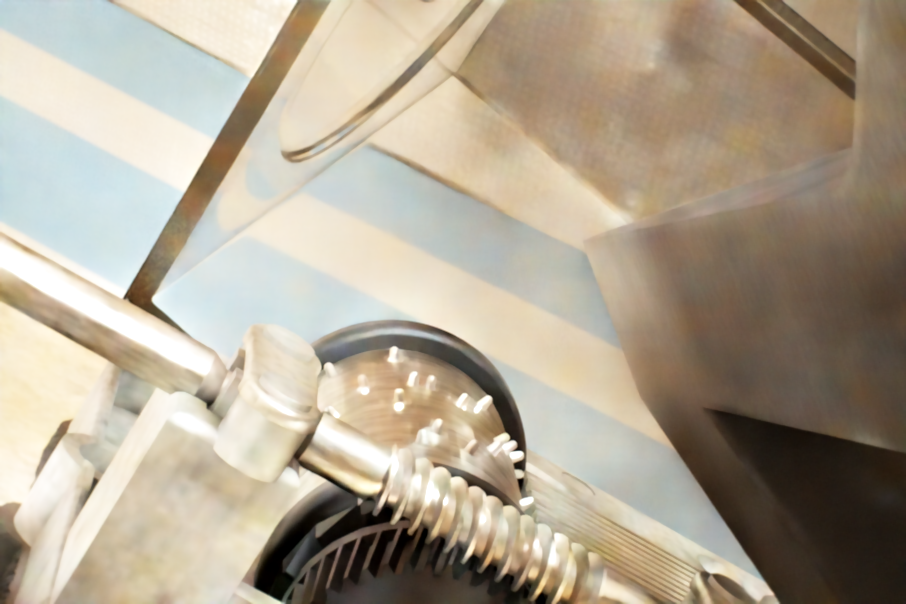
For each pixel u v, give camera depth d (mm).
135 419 131
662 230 99
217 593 94
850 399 78
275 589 103
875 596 93
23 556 110
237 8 303
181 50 313
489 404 121
